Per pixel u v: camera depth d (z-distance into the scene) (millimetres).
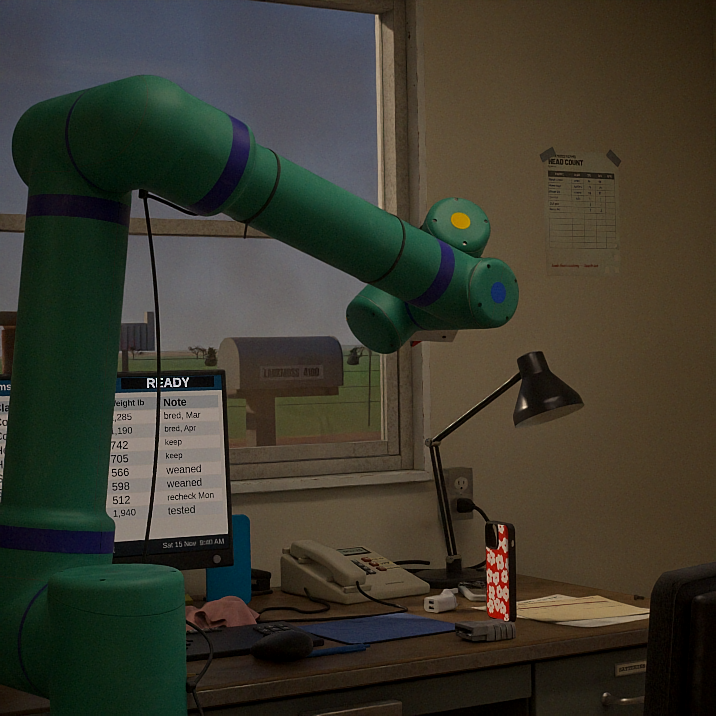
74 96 1929
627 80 3586
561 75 3487
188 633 2452
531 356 2937
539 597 2875
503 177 3402
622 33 3579
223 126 1892
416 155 3288
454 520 3272
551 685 2489
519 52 3427
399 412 3299
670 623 1539
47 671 1793
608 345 3550
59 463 1904
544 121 3461
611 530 3551
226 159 1887
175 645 1785
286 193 1965
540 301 3451
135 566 1858
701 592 1565
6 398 2581
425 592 2935
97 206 1934
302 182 1984
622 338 3572
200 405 2735
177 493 2703
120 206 1960
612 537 3553
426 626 2571
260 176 1938
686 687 1541
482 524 3366
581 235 3510
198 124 1862
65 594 1757
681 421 3663
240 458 3106
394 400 3293
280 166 1963
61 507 1901
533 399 2892
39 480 1901
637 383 3594
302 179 1986
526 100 3436
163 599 1769
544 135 3460
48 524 1883
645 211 3610
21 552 1883
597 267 3534
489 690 2426
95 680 1741
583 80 3519
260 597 2935
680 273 3665
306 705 2259
